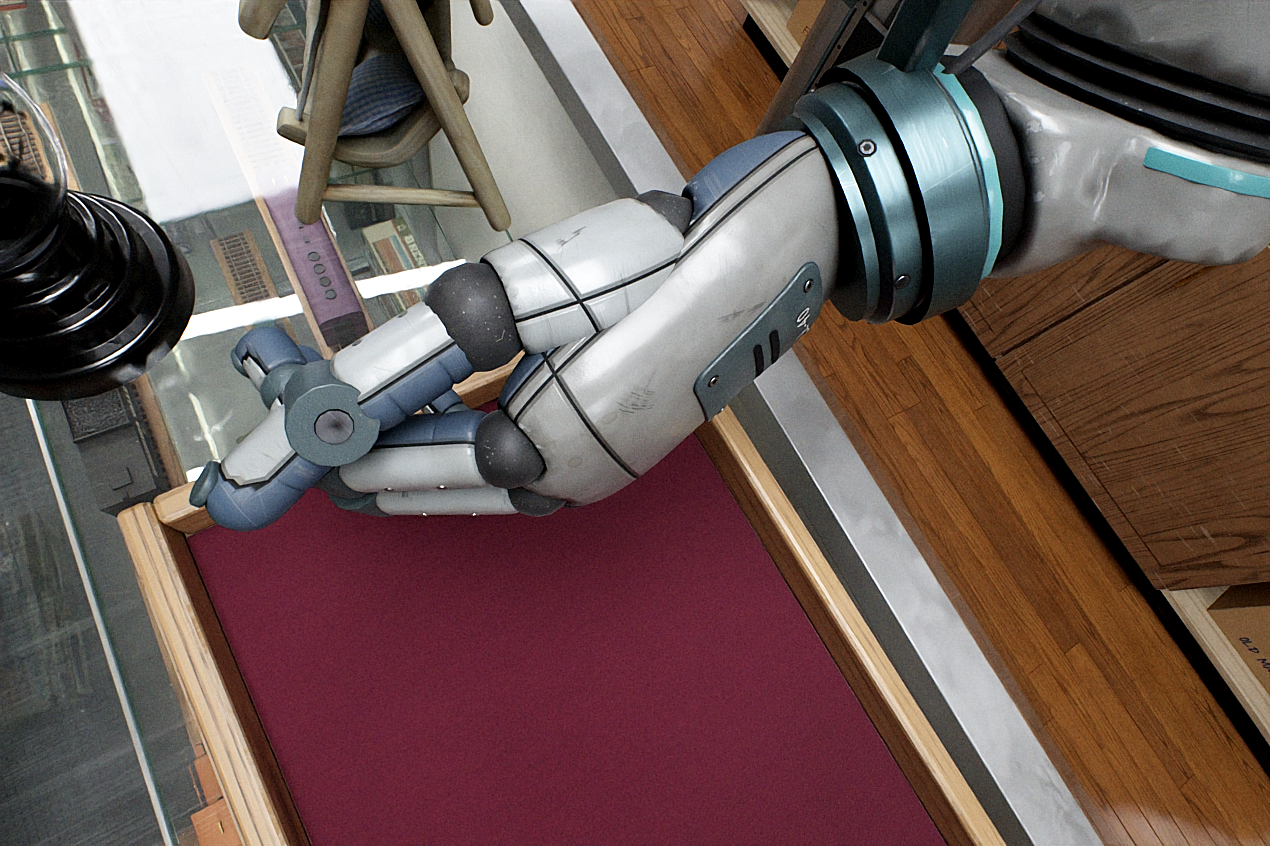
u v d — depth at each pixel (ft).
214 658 0.740
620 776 0.847
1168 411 3.995
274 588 0.839
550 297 0.413
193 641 0.734
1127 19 0.416
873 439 4.847
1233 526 3.927
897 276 0.466
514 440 0.432
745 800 0.868
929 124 0.424
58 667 3.312
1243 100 0.407
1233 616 4.365
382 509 0.531
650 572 0.950
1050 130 0.424
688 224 0.453
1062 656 4.547
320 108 0.846
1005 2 2.259
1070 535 4.919
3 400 3.692
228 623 0.814
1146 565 4.510
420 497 0.514
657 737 0.873
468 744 0.823
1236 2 0.378
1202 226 0.451
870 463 4.769
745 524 1.008
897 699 0.882
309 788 0.772
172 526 0.794
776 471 1.372
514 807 0.809
